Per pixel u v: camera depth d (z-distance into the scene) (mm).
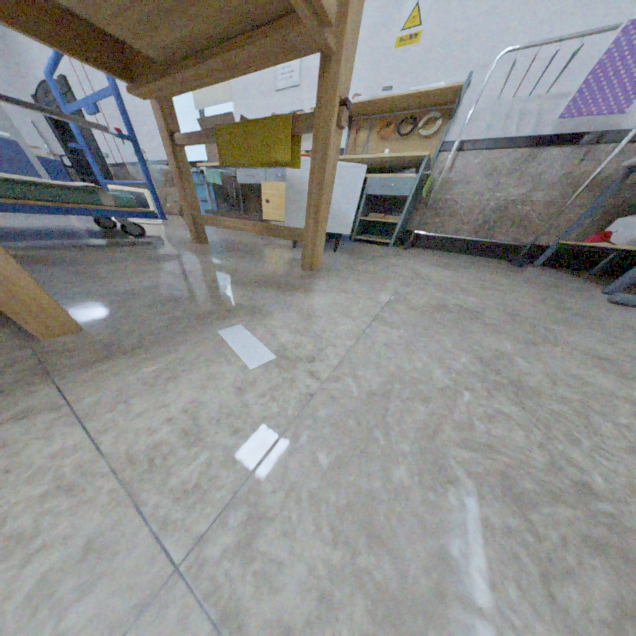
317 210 579
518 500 147
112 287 424
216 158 2084
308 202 580
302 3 302
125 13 368
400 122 1542
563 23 1076
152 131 3078
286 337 314
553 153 1302
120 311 338
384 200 1926
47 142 4734
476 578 112
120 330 289
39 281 416
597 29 924
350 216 1034
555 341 393
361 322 387
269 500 134
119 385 205
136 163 3686
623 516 145
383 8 1352
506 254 1688
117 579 101
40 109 598
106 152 4056
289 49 388
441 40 1302
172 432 168
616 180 1145
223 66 453
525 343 373
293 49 387
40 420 166
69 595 95
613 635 100
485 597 106
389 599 103
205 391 208
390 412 206
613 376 303
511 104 1295
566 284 966
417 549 120
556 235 1487
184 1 335
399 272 846
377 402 216
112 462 145
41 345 246
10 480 131
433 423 199
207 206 2718
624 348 394
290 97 1904
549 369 304
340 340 321
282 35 359
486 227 1665
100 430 164
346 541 120
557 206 1411
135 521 119
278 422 185
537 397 247
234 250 940
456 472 161
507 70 1237
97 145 4050
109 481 135
